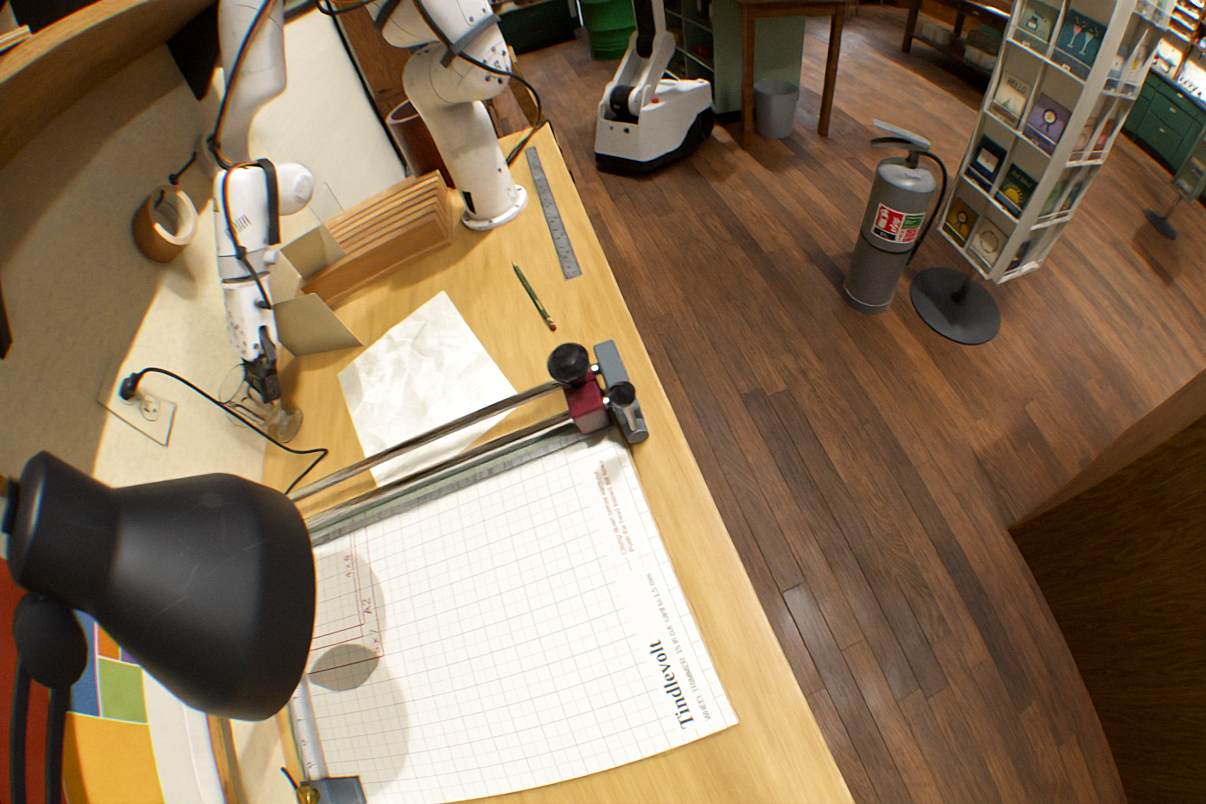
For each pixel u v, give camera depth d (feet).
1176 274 6.018
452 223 2.305
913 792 2.901
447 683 1.082
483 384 1.717
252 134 1.728
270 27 0.774
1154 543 2.236
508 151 2.689
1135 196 7.420
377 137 4.343
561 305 1.900
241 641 0.383
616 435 1.468
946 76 10.202
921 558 4.022
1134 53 1.806
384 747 0.959
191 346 1.216
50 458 0.166
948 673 3.439
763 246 6.225
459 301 1.967
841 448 4.659
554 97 9.655
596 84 9.870
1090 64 2.020
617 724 1.036
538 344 1.801
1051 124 2.702
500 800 0.977
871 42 11.601
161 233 0.916
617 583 1.235
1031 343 5.224
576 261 2.027
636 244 6.378
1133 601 2.473
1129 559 2.503
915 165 3.818
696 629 1.162
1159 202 7.431
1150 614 2.283
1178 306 5.568
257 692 0.394
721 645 1.222
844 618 3.812
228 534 0.430
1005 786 2.752
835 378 5.085
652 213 6.737
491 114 6.684
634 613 1.191
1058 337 5.260
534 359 1.764
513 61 5.065
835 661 3.622
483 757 0.974
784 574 4.061
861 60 10.475
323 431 1.653
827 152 7.544
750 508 4.401
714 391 5.079
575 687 1.088
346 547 1.292
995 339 5.273
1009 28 2.471
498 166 2.034
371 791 0.873
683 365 5.271
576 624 1.178
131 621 0.241
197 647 0.321
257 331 1.277
